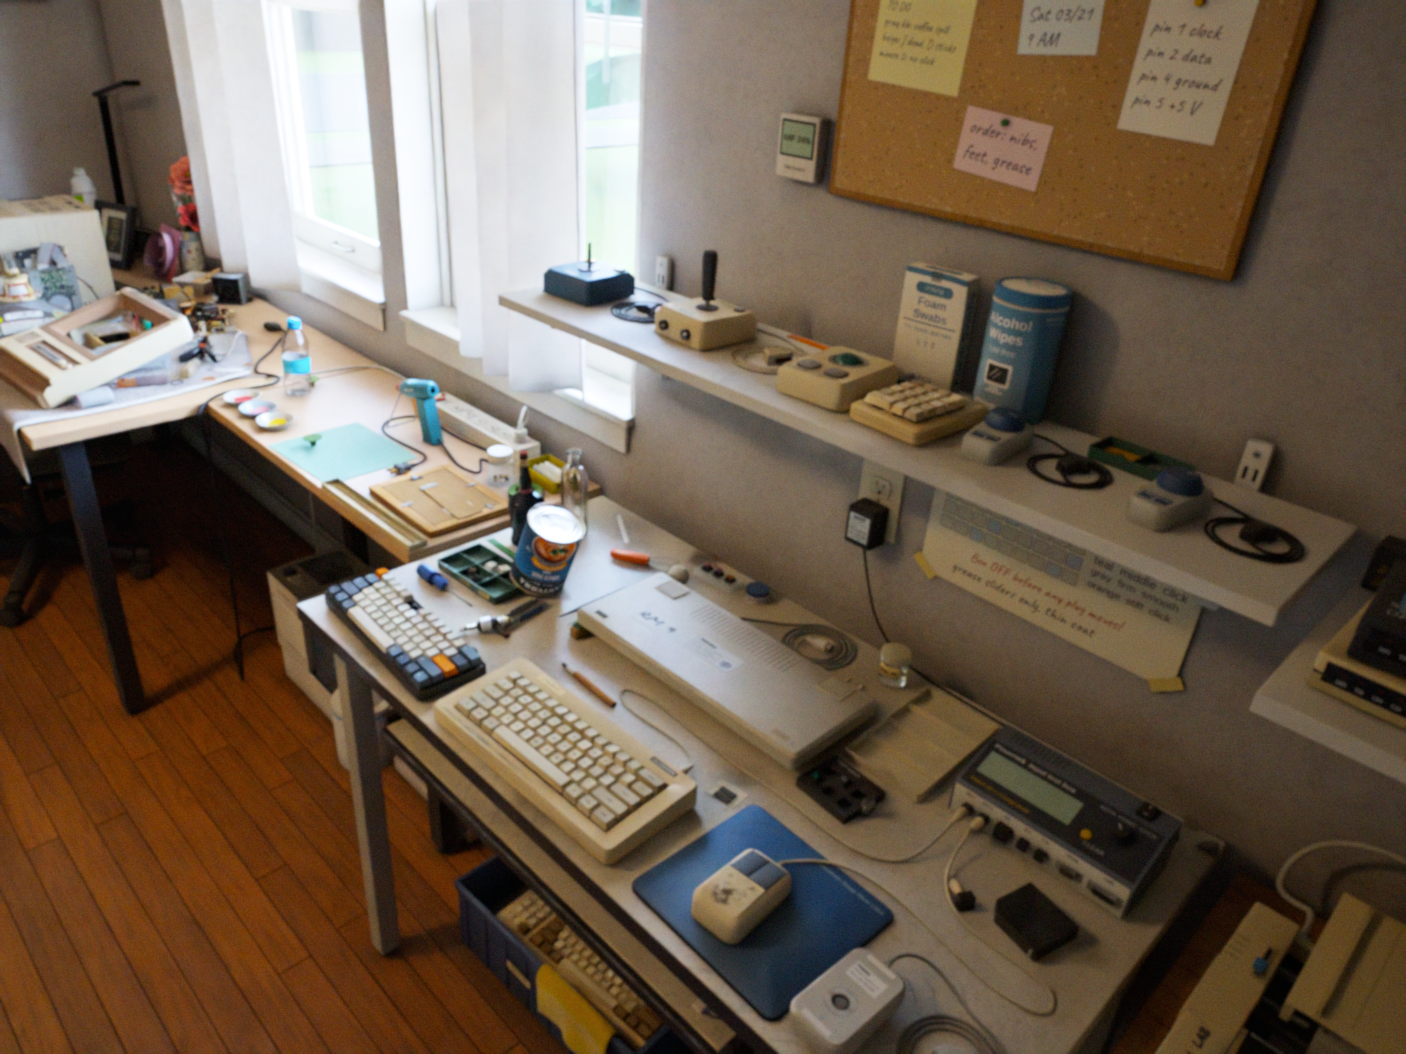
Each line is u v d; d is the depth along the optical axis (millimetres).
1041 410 1159
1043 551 1262
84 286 2615
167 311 2204
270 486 3205
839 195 1316
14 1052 1612
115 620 2222
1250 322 1020
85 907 1863
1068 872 1080
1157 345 1093
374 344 2415
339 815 2103
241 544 3051
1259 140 954
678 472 1737
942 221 1236
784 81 1344
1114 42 1021
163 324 2163
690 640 1383
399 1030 1685
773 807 1168
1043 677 1322
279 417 2063
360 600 1447
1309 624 1064
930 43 1163
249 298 2760
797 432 1510
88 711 2342
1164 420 1111
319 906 1897
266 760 2234
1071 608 1257
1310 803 1118
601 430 1842
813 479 1515
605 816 1093
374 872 1700
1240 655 1126
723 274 1526
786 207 1403
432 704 1296
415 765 1351
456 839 2022
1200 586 877
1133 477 1059
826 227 1363
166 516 3175
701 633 1400
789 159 1347
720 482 1667
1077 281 1136
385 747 2215
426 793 2131
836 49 1273
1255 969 916
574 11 1487
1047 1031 933
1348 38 896
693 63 1448
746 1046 1020
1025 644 1328
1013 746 1183
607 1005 1644
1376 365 953
